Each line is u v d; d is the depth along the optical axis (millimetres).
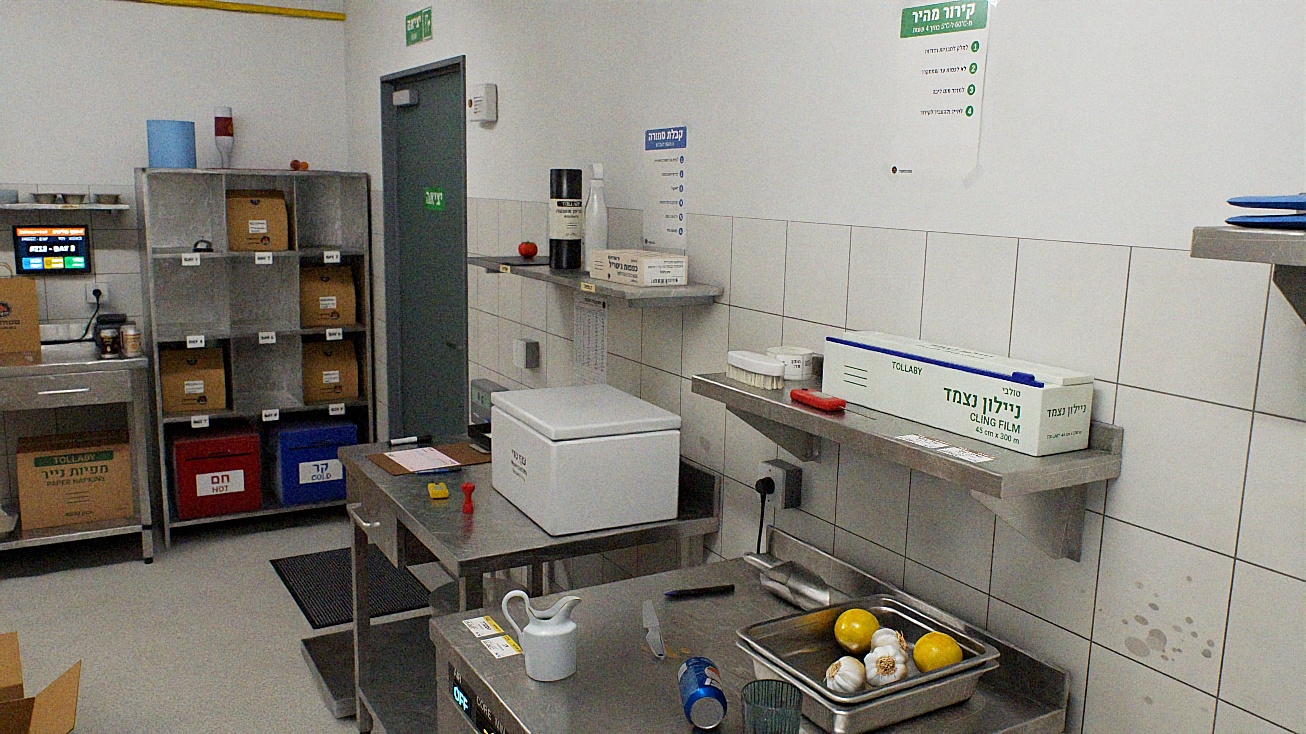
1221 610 1402
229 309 4629
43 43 4481
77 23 4531
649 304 2330
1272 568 1339
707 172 2407
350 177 4999
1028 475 1419
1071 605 1613
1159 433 1463
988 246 1705
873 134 1921
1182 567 1447
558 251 2743
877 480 1977
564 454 2263
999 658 1678
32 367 4117
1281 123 1291
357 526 3001
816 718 1501
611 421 2317
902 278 1882
